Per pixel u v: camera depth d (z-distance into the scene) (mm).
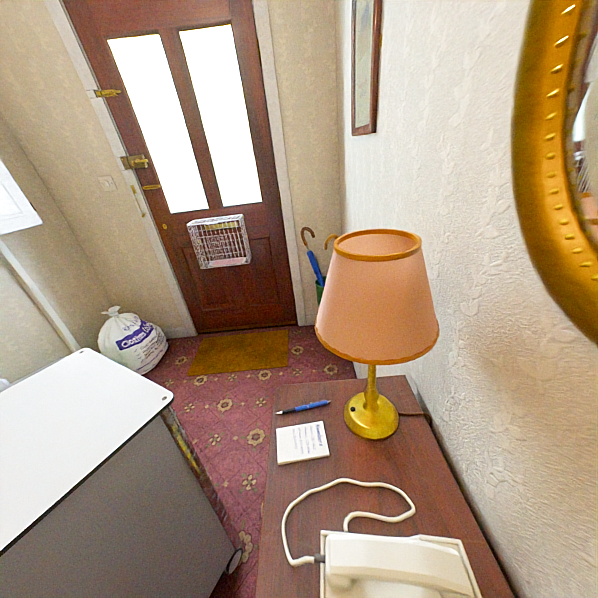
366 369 1447
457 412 504
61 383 713
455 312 474
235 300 2204
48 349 1671
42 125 1611
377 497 486
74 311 1866
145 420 576
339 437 591
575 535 299
